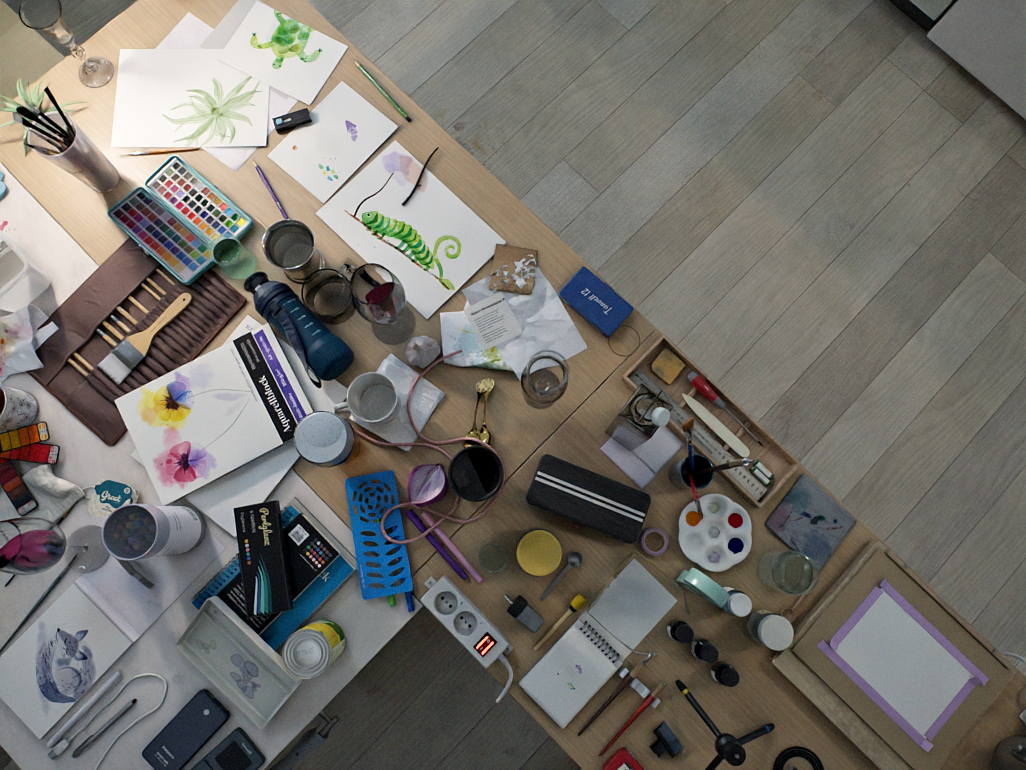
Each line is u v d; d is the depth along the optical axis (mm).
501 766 1791
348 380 1204
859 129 2130
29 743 1091
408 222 1253
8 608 1125
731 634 1148
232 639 1084
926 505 1936
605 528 1132
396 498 1158
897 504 1935
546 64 2139
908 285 2047
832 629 1122
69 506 1153
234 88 1291
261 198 1257
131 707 1104
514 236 1257
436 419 1197
